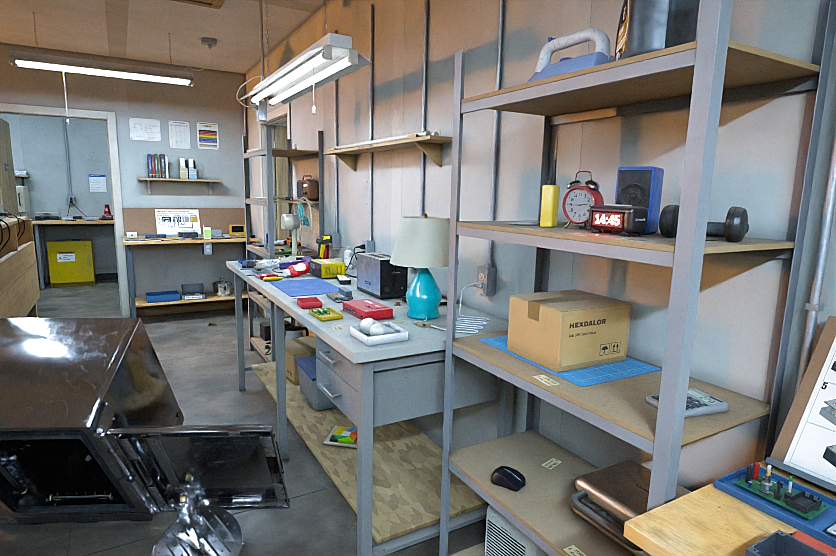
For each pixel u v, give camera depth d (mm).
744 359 1251
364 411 1657
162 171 5262
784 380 1177
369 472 1703
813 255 1111
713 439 1331
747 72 1069
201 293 5685
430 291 1984
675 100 1346
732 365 1276
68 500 2081
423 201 2526
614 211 1177
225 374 3876
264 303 3933
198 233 5518
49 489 2133
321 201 3760
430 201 2469
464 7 2134
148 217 5345
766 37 1163
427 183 2482
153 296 5195
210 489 2068
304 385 2996
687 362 976
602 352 1435
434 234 1901
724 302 1283
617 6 1496
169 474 1953
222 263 5869
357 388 1674
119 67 4063
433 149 2326
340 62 1998
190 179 5387
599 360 1435
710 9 873
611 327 1435
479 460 1700
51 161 7046
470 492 2110
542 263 1830
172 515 2205
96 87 5026
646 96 1350
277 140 5261
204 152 5594
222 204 5769
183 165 5355
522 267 1928
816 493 926
